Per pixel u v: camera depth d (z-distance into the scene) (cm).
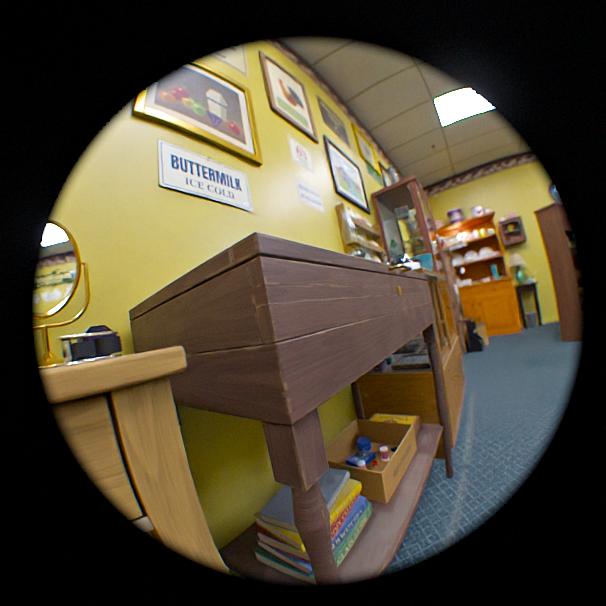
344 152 190.8
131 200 57.8
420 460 76.0
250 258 25.1
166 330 38.9
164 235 64.1
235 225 85.5
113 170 54.3
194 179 73.9
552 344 232.1
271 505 50.2
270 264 25.1
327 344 30.8
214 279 29.1
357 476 65.4
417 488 63.2
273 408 24.6
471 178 395.3
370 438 94.9
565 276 214.2
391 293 56.0
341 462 84.8
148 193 61.8
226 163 86.7
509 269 376.0
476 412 144.5
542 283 346.5
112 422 17.0
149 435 17.0
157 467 16.8
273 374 24.2
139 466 15.8
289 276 27.2
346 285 38.2
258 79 113.1
